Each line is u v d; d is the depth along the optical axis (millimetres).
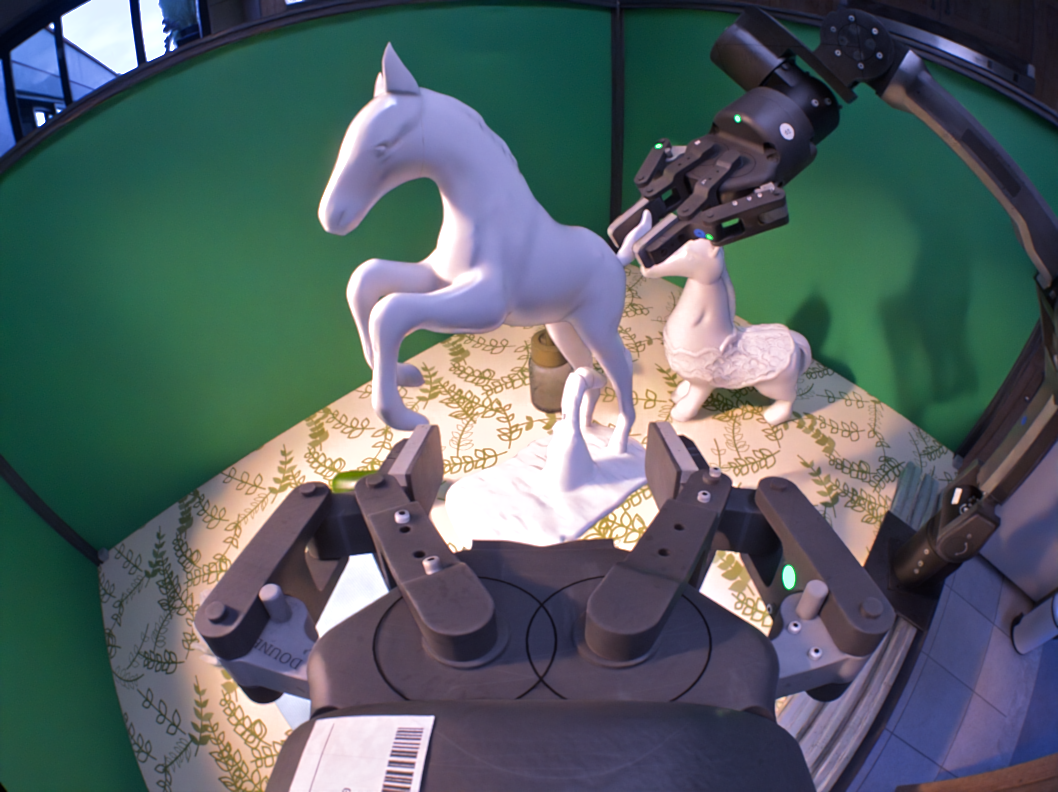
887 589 387
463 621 60
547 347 616
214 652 57
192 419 540
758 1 1111
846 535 490
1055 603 583
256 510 566
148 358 446
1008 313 382
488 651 62
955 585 1030
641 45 666
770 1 1075
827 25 182
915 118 378
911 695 798
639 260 279
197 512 555
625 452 316
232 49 322
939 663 838
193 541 515
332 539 105
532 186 785
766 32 225
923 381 571
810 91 233
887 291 568
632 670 58
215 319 506
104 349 385
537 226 195
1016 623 782
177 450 537
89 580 398
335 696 51
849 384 704
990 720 564
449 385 750
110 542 473
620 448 313
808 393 694
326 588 97
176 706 319
